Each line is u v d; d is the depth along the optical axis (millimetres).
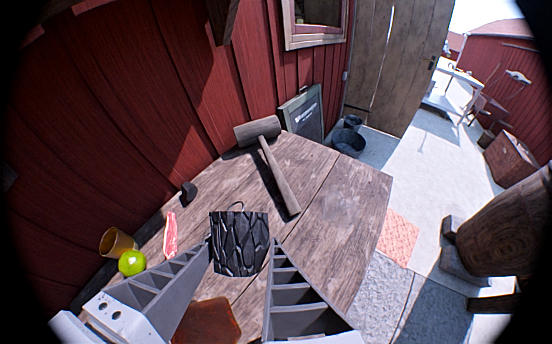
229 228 85
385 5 782
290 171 421
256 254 84
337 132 1512
